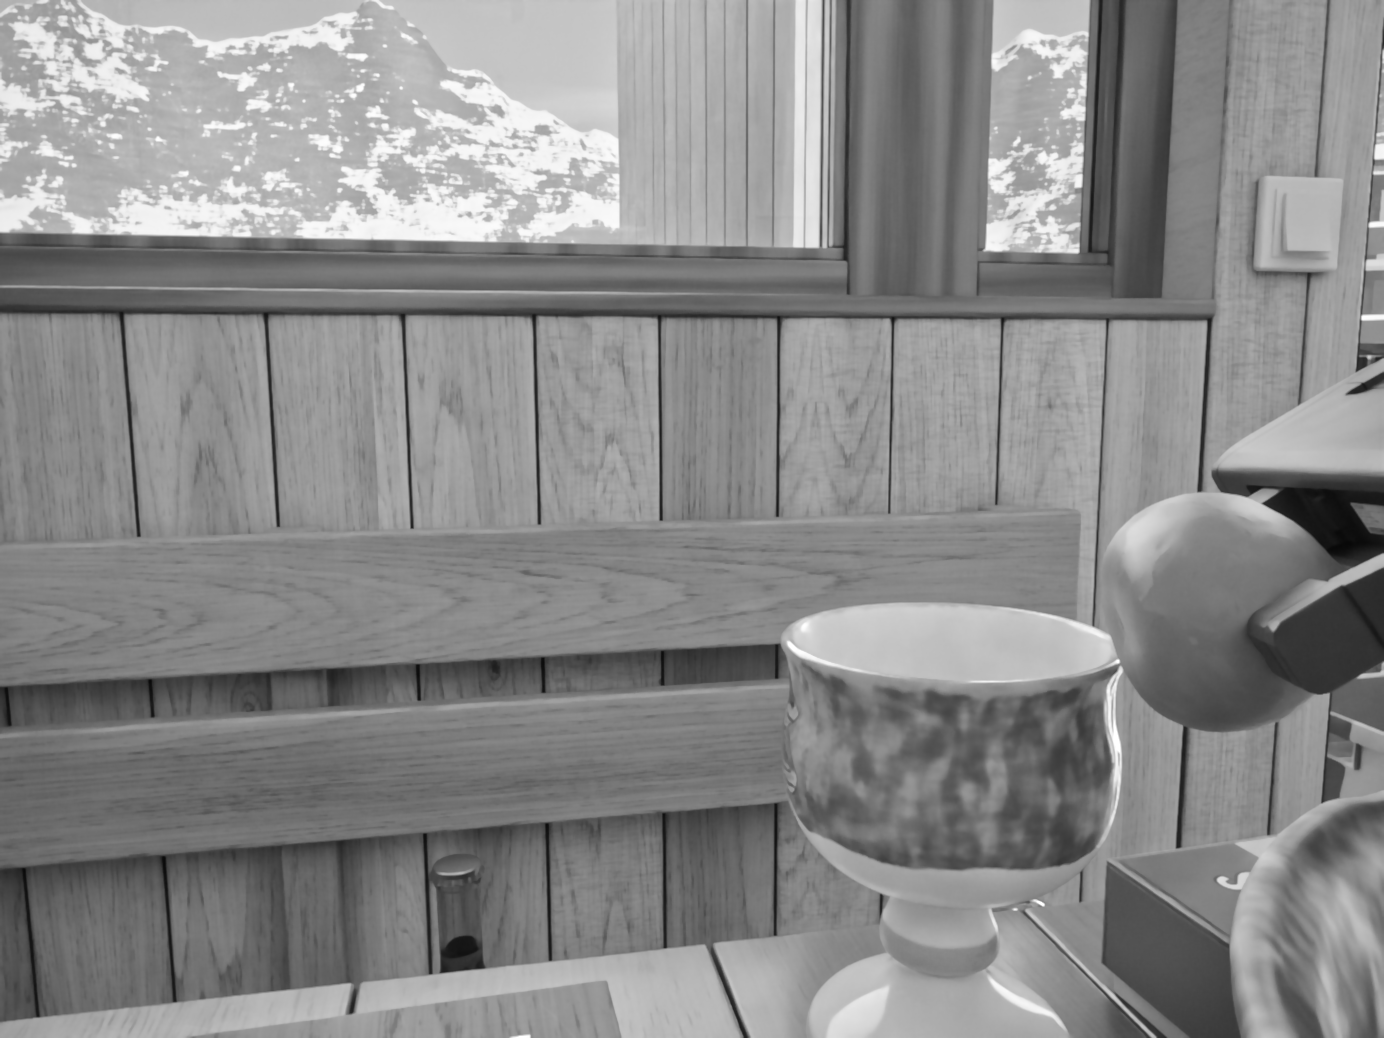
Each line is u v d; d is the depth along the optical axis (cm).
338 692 81.5
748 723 83.0
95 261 81.0
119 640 73.1
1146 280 98.3
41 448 75.2
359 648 76.4
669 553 79.9
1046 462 90.6
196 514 77.8
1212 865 36.7
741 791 83.6
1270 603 23.0
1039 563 86.1
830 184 93.1
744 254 91.5
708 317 83.3
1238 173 90.5
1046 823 28.4
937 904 29.9
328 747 76.9
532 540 77.8
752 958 40.1
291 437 78.4
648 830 88.0
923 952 32.4
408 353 79.4
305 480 79.0
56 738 73.1
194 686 79.4
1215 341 92.3
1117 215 97.0
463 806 79.4
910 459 88.2
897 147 92.0
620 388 82.6
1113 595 26.4
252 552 74.0
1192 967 33.4
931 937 32.4
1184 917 33.6
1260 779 99.2
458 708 78.4
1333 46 90.7
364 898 84.1
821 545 82.2
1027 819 28.2
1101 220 97.6
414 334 79.1
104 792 74.2
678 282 89.9
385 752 77.7
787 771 32.3
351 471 79.6
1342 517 28.6
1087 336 89.8
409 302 78.1
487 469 81.5
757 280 91.2
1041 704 28.0
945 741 28.3
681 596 80.6
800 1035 35.4
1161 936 34.7
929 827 28.4
